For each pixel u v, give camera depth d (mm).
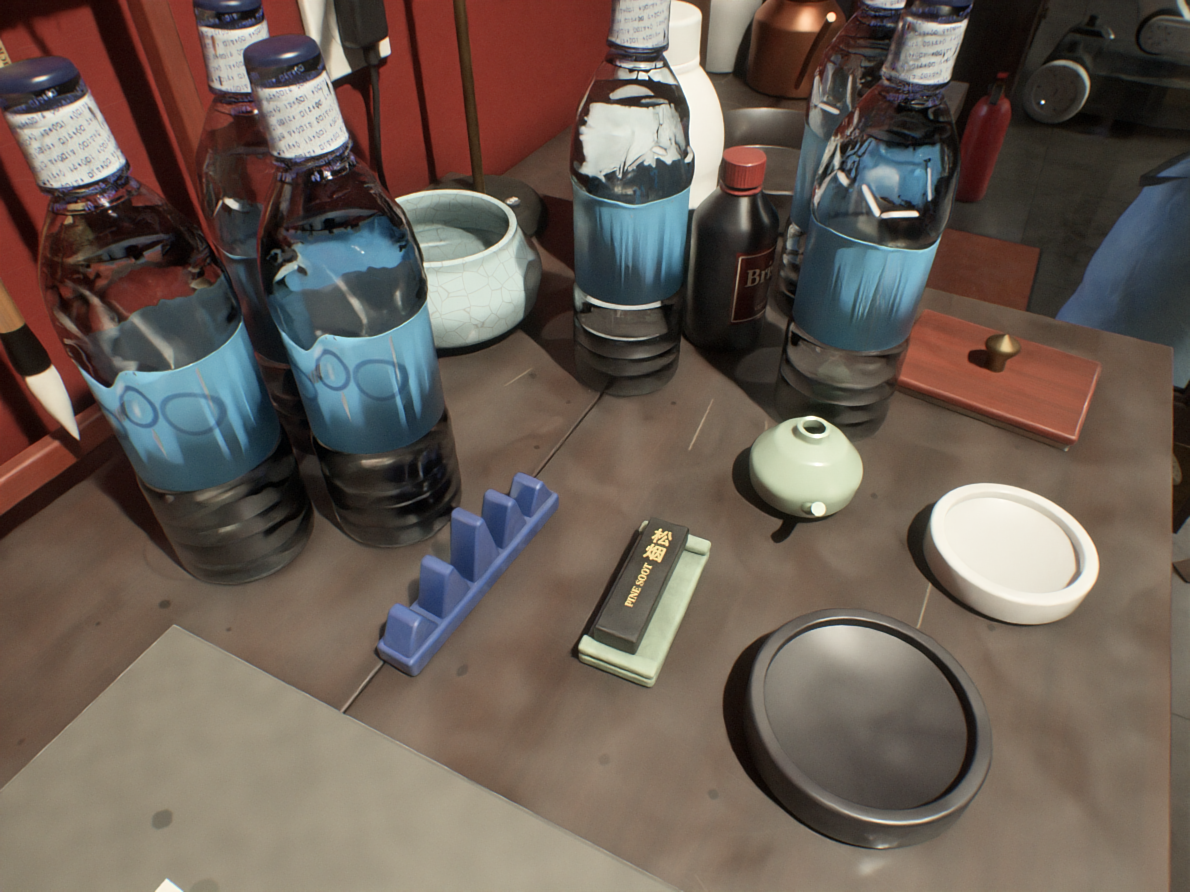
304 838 336
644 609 392
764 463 460
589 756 365
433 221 645
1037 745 369
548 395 552
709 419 534
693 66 539
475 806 346
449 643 409
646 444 516
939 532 433
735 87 1088
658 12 407
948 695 366
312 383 377
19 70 283
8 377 490
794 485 448
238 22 355
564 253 691
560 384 561
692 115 542
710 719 378
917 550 452
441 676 395
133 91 503
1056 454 509
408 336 373
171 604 426
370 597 429
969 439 519
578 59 971
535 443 517
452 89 778
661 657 393
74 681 393
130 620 419
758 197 522
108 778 355
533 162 917
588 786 355
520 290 570
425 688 390
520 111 895
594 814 346
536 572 441
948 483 490
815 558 448
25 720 378
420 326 379
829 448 451
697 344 588
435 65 745
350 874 326
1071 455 508
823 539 458
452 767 362
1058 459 506
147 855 331
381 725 376
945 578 425
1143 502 479
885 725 363
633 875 326
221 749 365
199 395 354
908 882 327
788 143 913
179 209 557
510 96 869
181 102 451
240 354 368
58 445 452
